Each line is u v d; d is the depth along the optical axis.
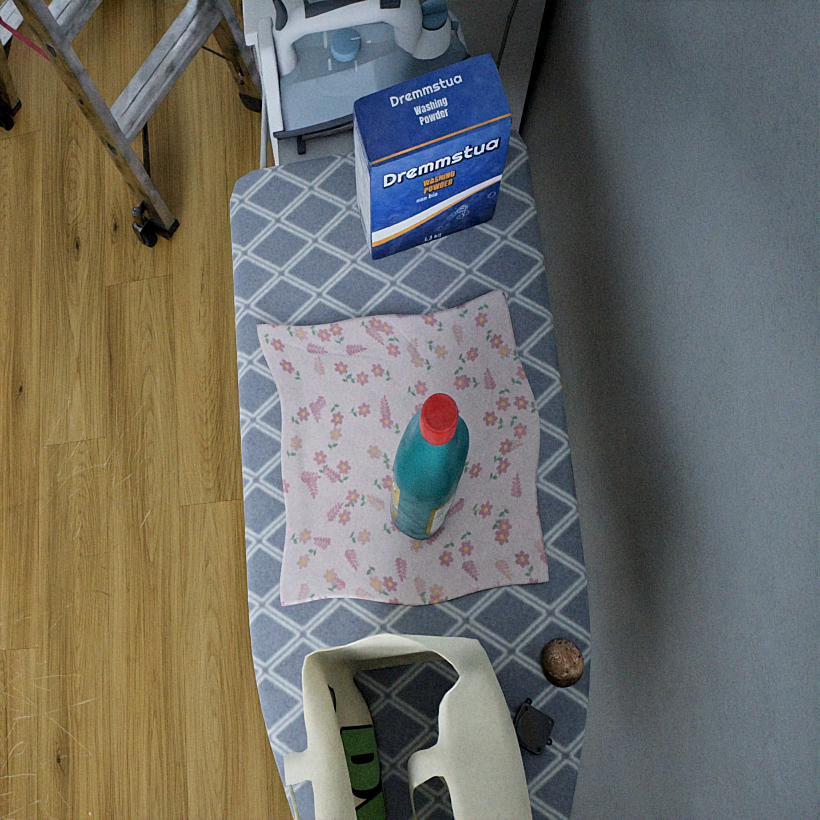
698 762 0.896
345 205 1.099
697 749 0.897
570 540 0.951
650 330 0.951
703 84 0.749
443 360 1.025
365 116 0.918
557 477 0.968
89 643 2.013
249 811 1.848
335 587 1.003
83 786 1.950
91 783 1.947
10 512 2.131
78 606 2.038
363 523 1.010
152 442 2.072
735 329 0.736
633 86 0.928
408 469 0.821
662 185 0.874
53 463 2.127
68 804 1.951
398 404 1.027
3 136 2.367
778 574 0.690
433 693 0.957
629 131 0.957
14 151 2.346
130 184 2.044
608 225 1.067
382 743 0.960
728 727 0.812
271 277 1.105
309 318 1.081
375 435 1.027
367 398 1.039
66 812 1.948
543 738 0.886
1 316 2.250
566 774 0.906
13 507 2.132
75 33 1.724
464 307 1.029
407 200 0.969
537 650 0.938
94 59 2.341
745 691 0.769
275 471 1.053
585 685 0.920
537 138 1.391
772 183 0.644
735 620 0.782
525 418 0.985
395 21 1.017
